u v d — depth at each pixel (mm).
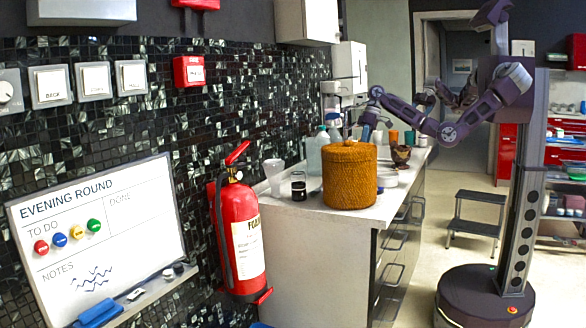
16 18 520
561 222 2560
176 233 956
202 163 1052
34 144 590
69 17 561
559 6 3142
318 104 1772
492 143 3989
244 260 1026
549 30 3288
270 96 1365
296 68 1538
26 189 579
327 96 1869
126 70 758
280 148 1464
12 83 527
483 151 5387
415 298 1900
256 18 1242
